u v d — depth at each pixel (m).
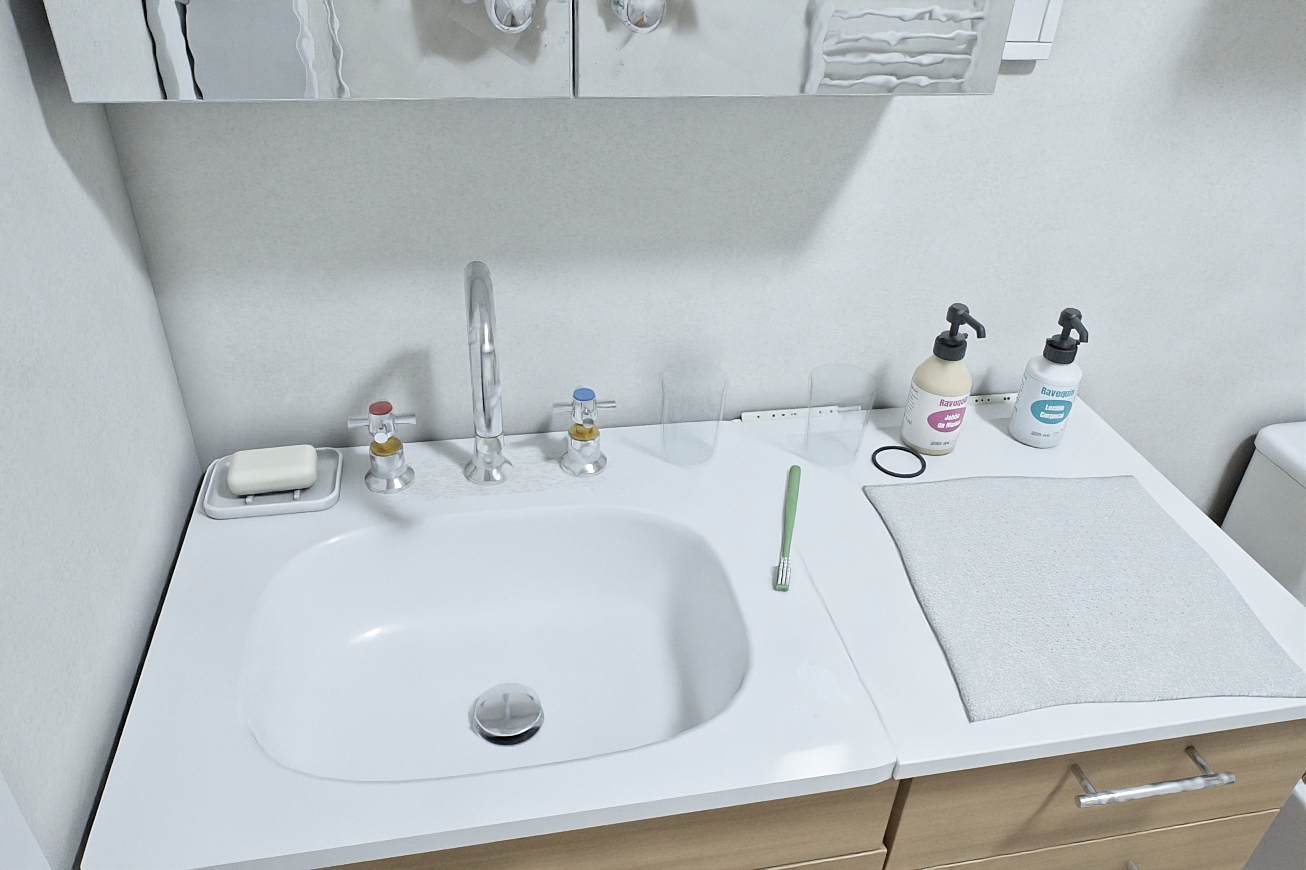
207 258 0.892
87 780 0.673
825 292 1.043
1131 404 1.222
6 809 0.530
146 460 0.843
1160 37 0.957
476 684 0.922
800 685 0.774
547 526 0.962
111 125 0.815
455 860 0.708
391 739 0.859
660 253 0.979
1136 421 1.240
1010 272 1.076
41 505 0.634
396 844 0.650
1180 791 0.785
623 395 1.065
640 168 0.926
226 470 0.976
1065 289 1.103
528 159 0.900
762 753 0.717
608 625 0.979
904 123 0.954
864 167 0.971
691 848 0.760
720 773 0.700
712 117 0.912
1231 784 0.870
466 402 1.030
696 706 0.883
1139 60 0.966
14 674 0.581
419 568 0.952
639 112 0.896
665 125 0.908
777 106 0.919
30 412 0.628
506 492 0.972
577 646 0.961
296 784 0.678
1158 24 0.949
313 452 0.961
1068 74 0.959
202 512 0.925
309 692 0.870
